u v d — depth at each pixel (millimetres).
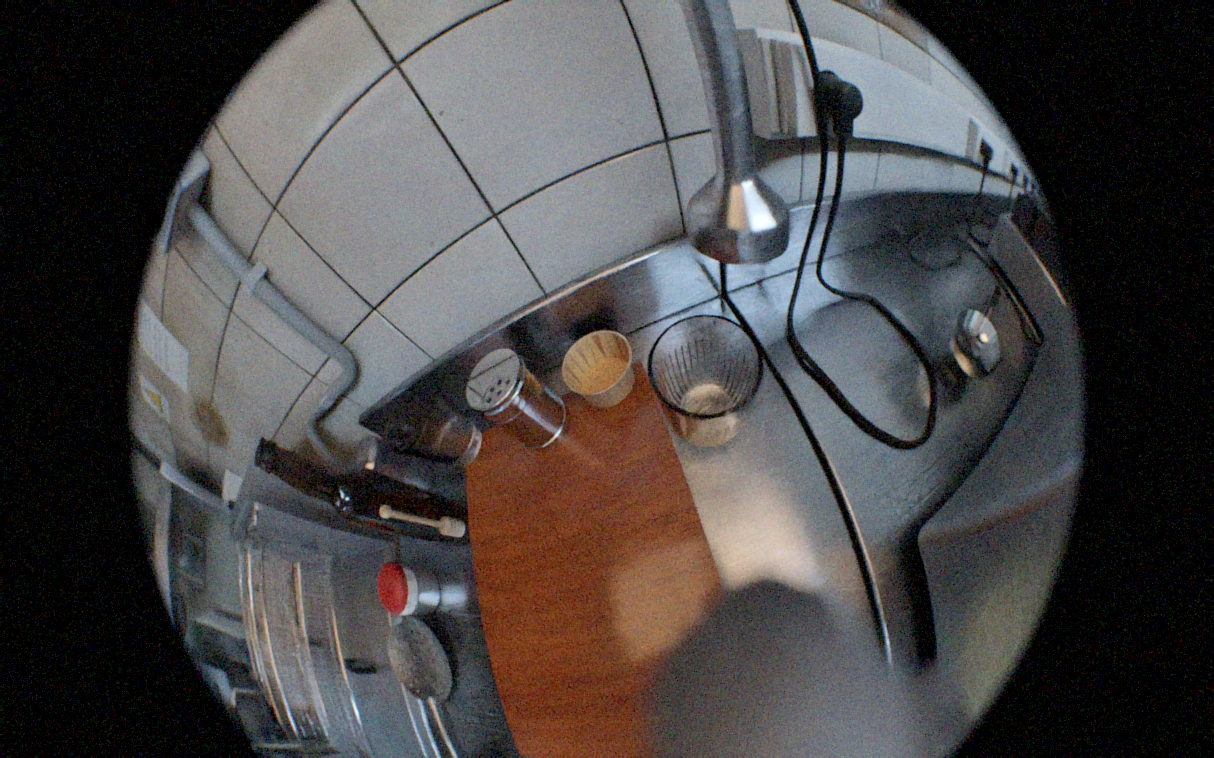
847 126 100
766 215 150
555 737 167
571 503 272
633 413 292
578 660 203
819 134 125
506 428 251
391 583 226
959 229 212
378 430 347
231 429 222
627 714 168
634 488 259
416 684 214
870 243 275
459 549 288
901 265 247
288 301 161
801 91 97
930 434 166
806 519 198
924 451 169
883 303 241
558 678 198
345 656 256
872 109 99
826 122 110
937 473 154
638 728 158
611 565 235
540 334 304
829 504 195
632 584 223
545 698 190
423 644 241
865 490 185
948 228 226
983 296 164
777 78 101
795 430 232
